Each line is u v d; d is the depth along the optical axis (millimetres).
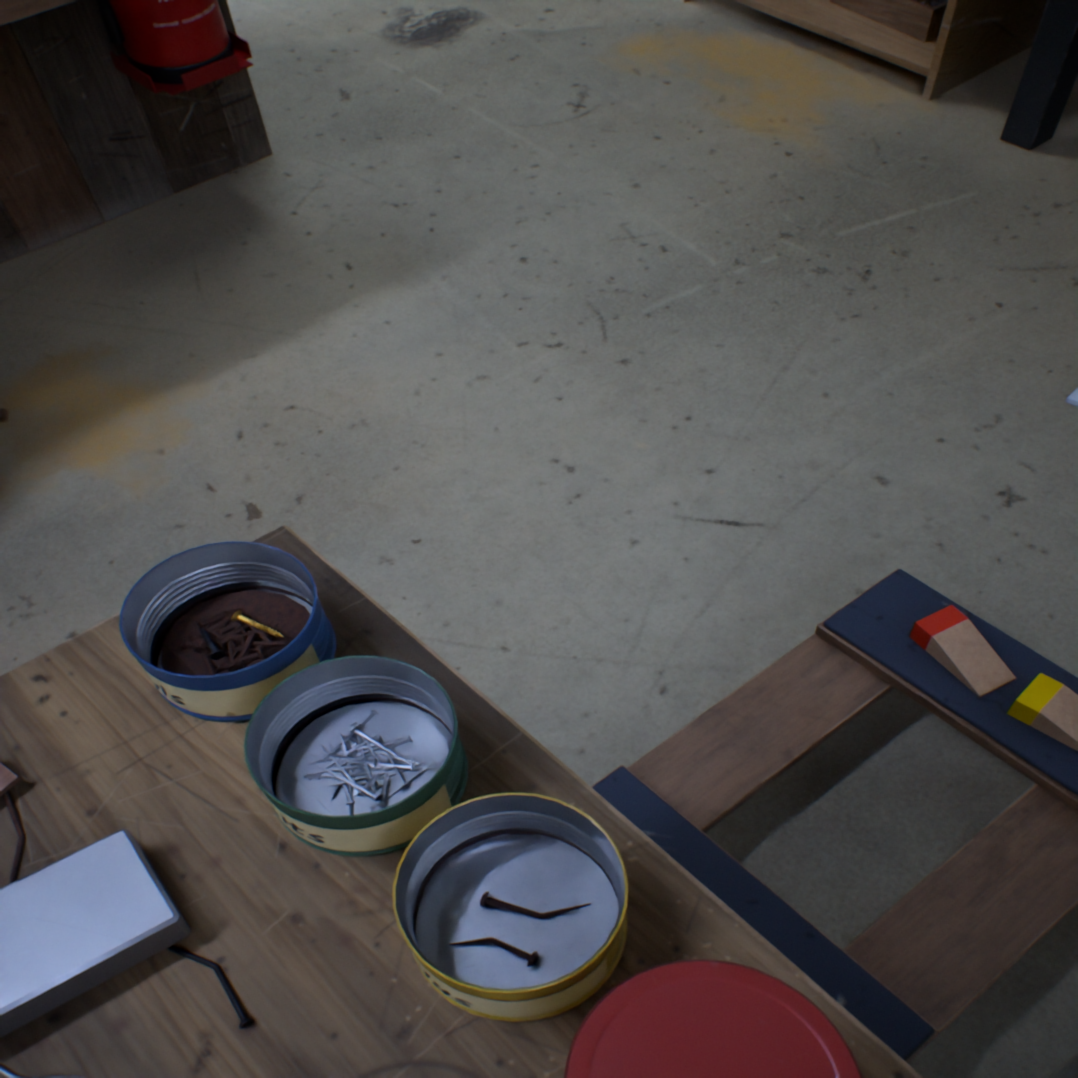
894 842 1382
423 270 2120
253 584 674
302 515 1751
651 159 2312
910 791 1422
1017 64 2460
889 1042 1102
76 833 590
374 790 582
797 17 2497
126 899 539
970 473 1748
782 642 1568
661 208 2208
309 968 542
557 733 1492
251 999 534
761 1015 450
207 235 2212
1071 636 1556
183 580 651
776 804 1418
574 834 550
